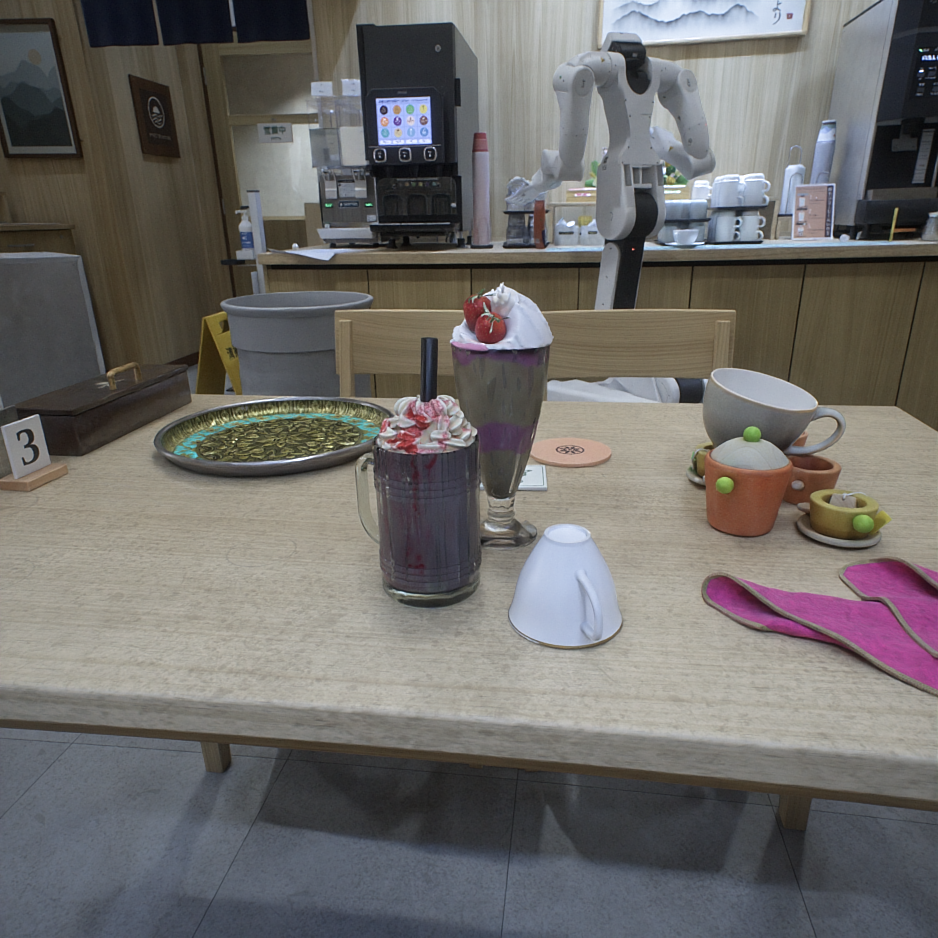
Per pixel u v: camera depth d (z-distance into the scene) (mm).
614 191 2422
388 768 1358
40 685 460
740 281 2878
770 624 494
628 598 544
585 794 1291
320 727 438
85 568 608
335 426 993
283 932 1061
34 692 459
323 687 449
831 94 3481
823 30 3401
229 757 1378
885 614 501
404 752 518
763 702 429
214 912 1094
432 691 443
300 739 444
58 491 779
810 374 2964
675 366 1500
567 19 3523
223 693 446
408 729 429
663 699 432
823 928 1058
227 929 1069
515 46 3592
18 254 2820
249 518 700
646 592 552
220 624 520
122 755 1410
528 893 1110
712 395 709
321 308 2404
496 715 421
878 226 3025
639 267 2582
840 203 3256
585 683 448
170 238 4727
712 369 1478
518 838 1205
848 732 405
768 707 425
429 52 2842
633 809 1258
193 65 4771
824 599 518
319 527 677
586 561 483
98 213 4182
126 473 829
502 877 1137
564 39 3552
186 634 509
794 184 3318
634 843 1193
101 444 925
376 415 1011
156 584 579
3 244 3643
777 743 398
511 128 3719
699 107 2485
